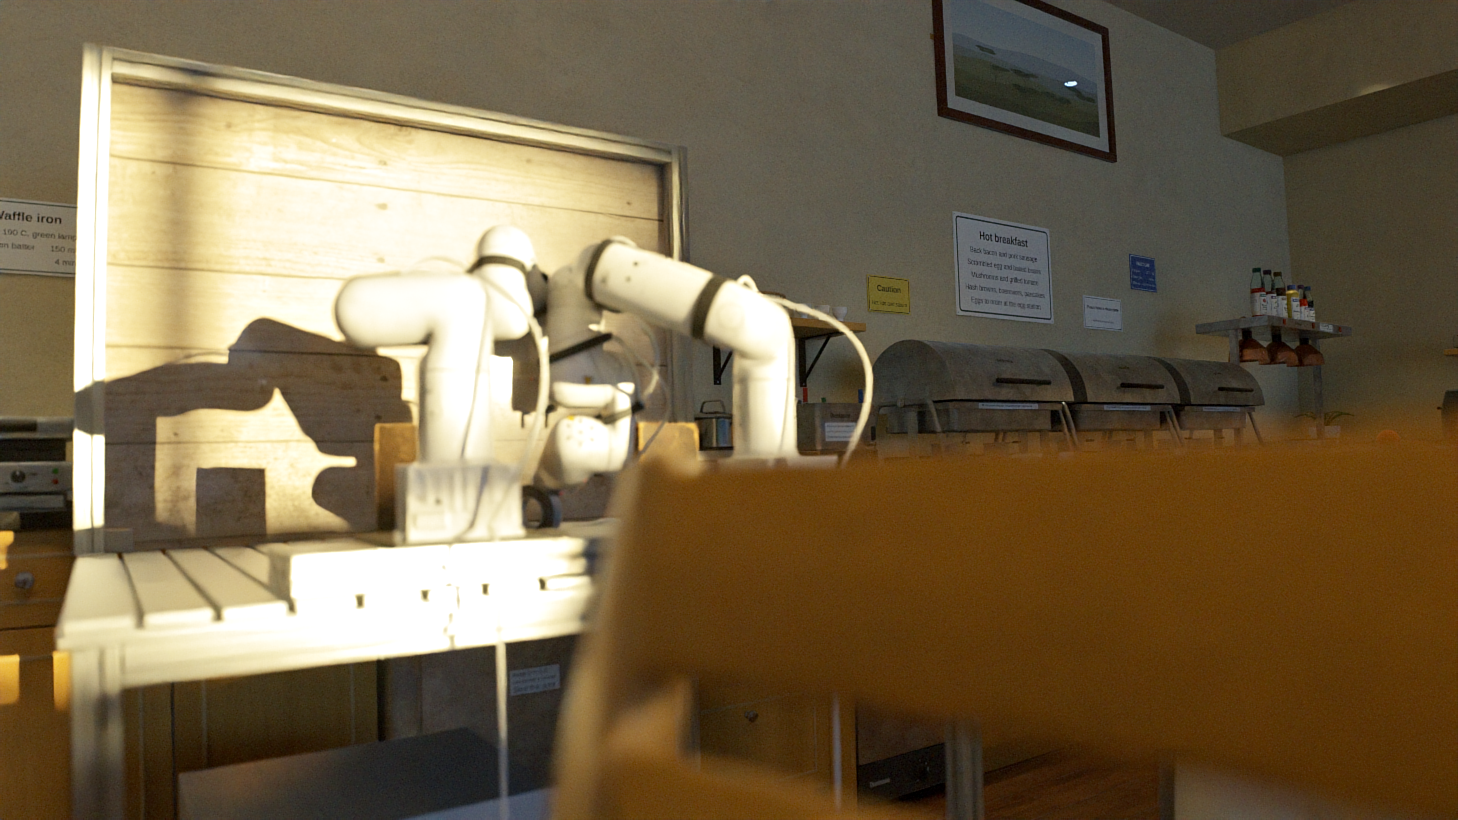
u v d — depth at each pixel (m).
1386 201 5.120
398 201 1.755
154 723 1.650
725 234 3.240
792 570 0.276
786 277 3.379
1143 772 2.806
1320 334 4.559
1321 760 0.162
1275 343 4.502
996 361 3.175
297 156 1.661
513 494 1.011
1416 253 5.000
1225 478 0.192
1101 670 0.201
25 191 2.127
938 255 3.826
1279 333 4.479
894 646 0.244
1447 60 4.273
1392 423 5.095
